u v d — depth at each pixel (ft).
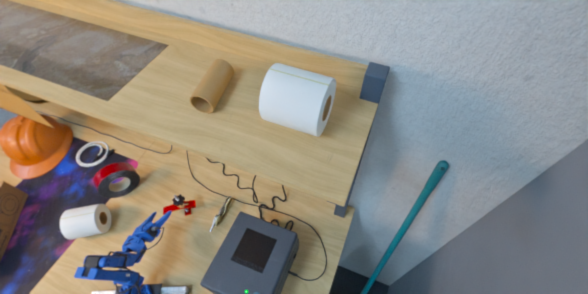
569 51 1.385
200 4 1.983
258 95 1.832
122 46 2.093
